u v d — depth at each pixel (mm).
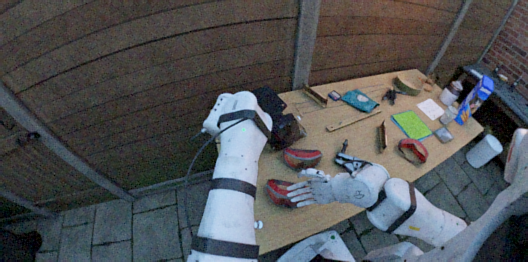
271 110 710
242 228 252
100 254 1095
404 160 768
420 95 1099
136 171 1195
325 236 968
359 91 1075
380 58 1161
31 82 499
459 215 1267
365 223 1332
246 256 230
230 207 260
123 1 494
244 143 325
